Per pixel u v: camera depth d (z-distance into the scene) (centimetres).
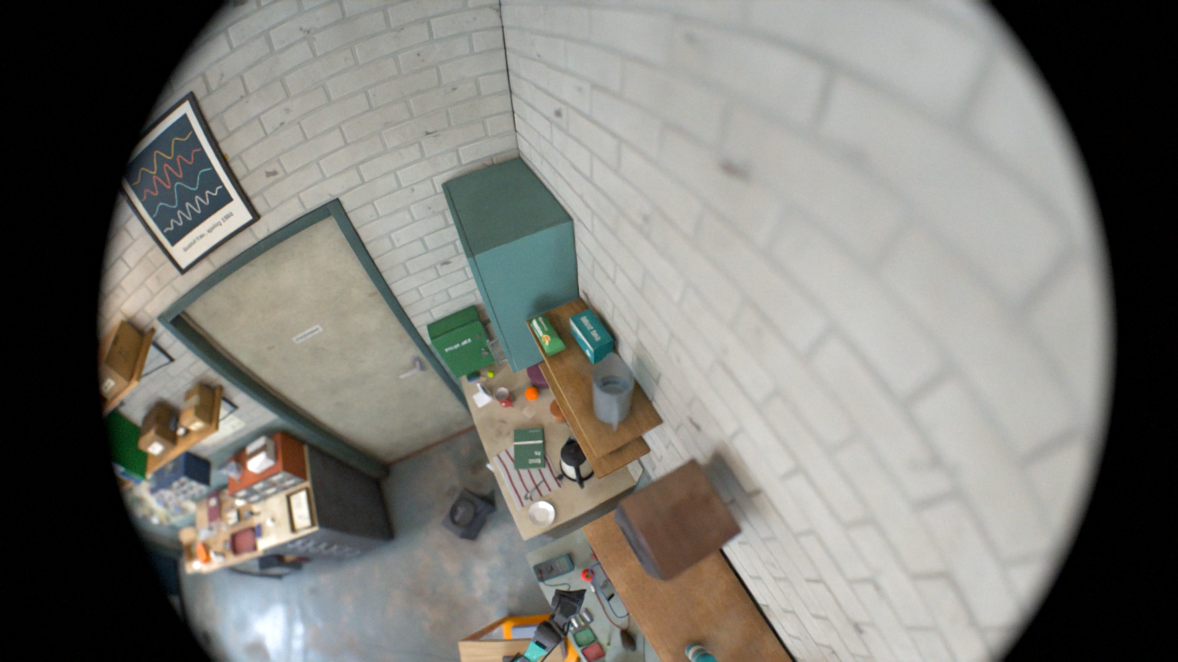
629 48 39.9
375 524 191.4
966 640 17.7
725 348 53.1
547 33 57.7
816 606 50.7
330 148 76.4
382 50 64.3
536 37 62.0
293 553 145.2
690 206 46.2
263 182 68.7
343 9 48.8
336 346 140.0
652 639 73.3
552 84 66.7
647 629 75.1
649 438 111.1
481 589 193.5
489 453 165.5
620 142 55.1
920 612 26.0
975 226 15.2
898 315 24.5
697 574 83.9
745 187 35.7
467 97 89.5
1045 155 8.1
